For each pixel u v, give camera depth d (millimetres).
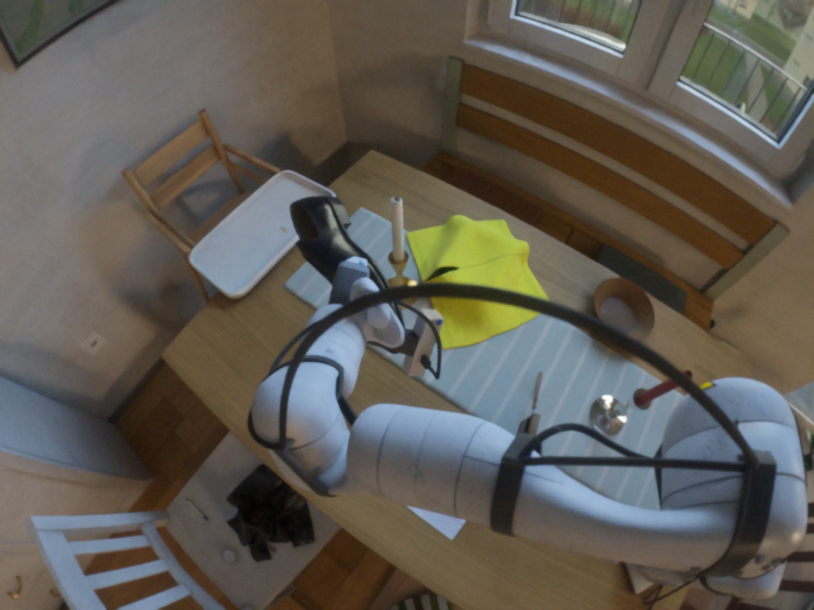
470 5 979
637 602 512
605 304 828
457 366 770
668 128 863
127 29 716
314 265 560
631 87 945
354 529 617
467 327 803
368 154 1097
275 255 881
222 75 1087
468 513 198
